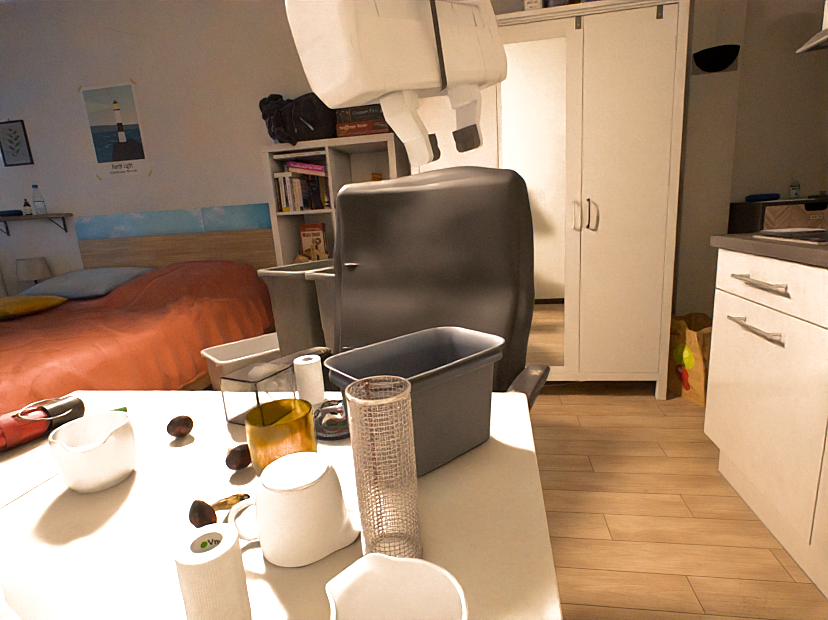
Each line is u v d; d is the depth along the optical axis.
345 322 1.179
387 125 2.396
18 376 1.466
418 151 0.310
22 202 3.306
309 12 0.245
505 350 0.988
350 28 0.237
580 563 1.320
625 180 2.127
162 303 2.572
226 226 3.077
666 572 1.268
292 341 1.603
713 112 2.421
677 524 1.450
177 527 0.467
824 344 1.059
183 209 3.097
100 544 0.449
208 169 3.024
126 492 0.535
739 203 2.450
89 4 2.894
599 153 2.118
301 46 0.256
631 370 2.329
